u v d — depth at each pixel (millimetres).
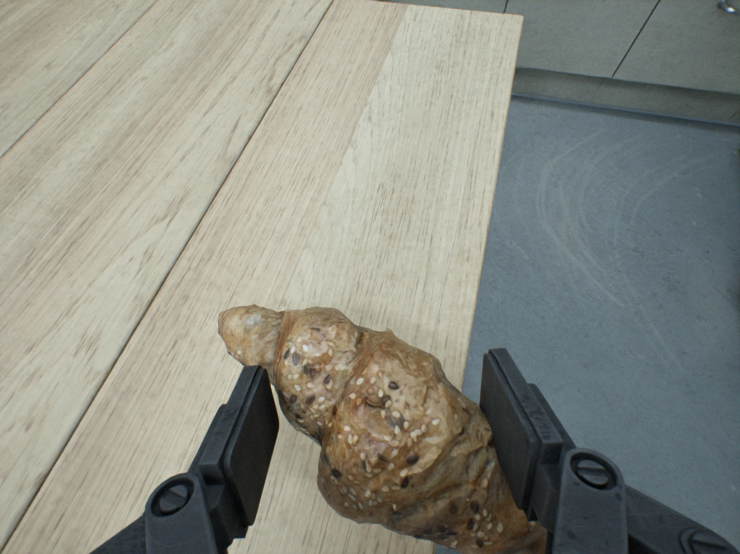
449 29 334
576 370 887
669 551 69
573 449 85
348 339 126
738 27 950
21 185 271
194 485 84
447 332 200
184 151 278
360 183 254
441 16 344
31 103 317
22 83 332
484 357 120
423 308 208
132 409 190
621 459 794
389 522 109
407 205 242
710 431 810
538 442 87
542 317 954
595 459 84
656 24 995
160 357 203
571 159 1200
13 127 303
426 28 336
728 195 1099
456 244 226
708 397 842
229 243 236
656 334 917
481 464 112
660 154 1189
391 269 220
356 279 219
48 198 264
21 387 199
